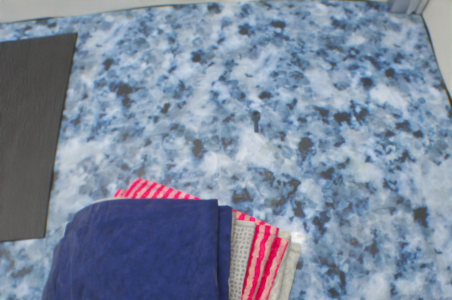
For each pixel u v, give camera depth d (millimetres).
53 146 407
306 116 420
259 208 392
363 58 445
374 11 469
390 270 377
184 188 397
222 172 401
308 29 457
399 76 439
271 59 442
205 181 399
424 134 417
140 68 439
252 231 341
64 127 418
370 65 442
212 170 402
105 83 433
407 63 445
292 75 435
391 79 437
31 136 411
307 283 373
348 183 400
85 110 423
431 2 440
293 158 406
